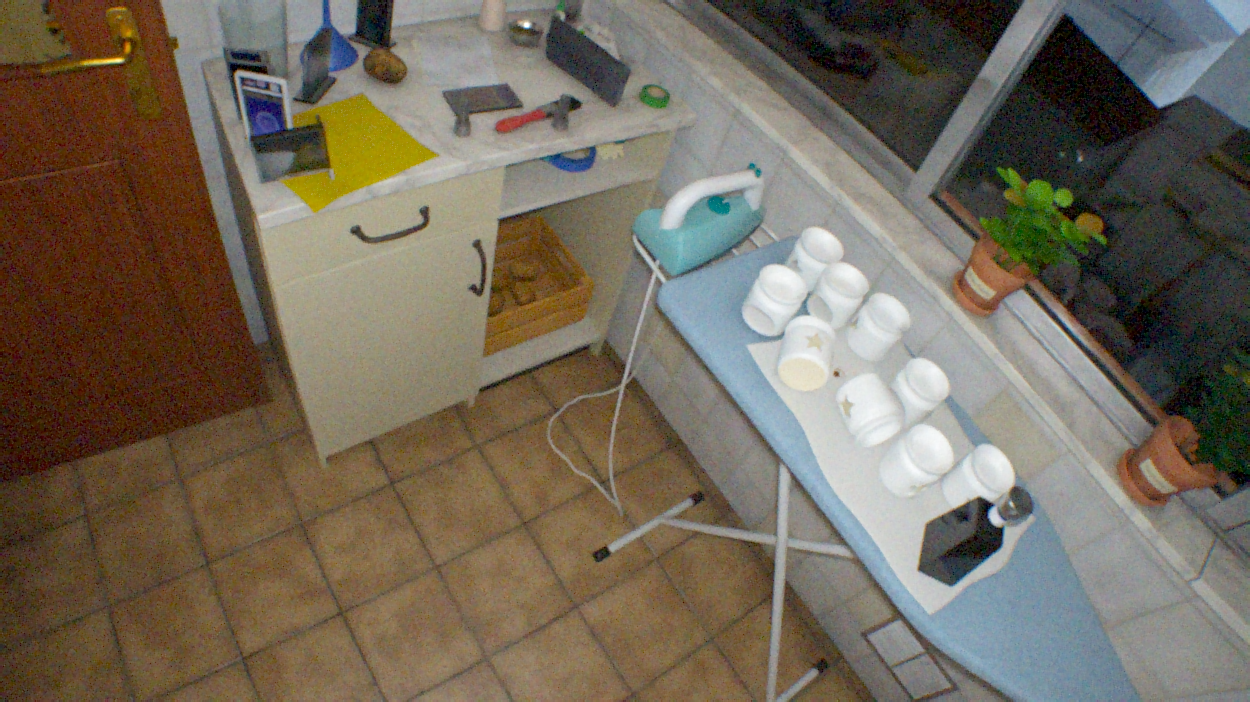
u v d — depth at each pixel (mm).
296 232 986
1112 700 742
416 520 1573
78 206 971
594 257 1817
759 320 1012
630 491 1760
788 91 1295
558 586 1557
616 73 1220
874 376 893
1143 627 892
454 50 1270
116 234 1052
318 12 1168
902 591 787
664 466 1830
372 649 1362
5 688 1107
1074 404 918
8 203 900
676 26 1359
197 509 1440
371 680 1320
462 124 1086
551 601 1530
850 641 1549
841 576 1504
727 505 1798
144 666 1201
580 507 1698
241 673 1252
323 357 1252
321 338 1208
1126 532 880
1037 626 791
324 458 1561
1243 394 709
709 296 1026
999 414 1026
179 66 1076
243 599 1348
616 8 1473
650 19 1352
